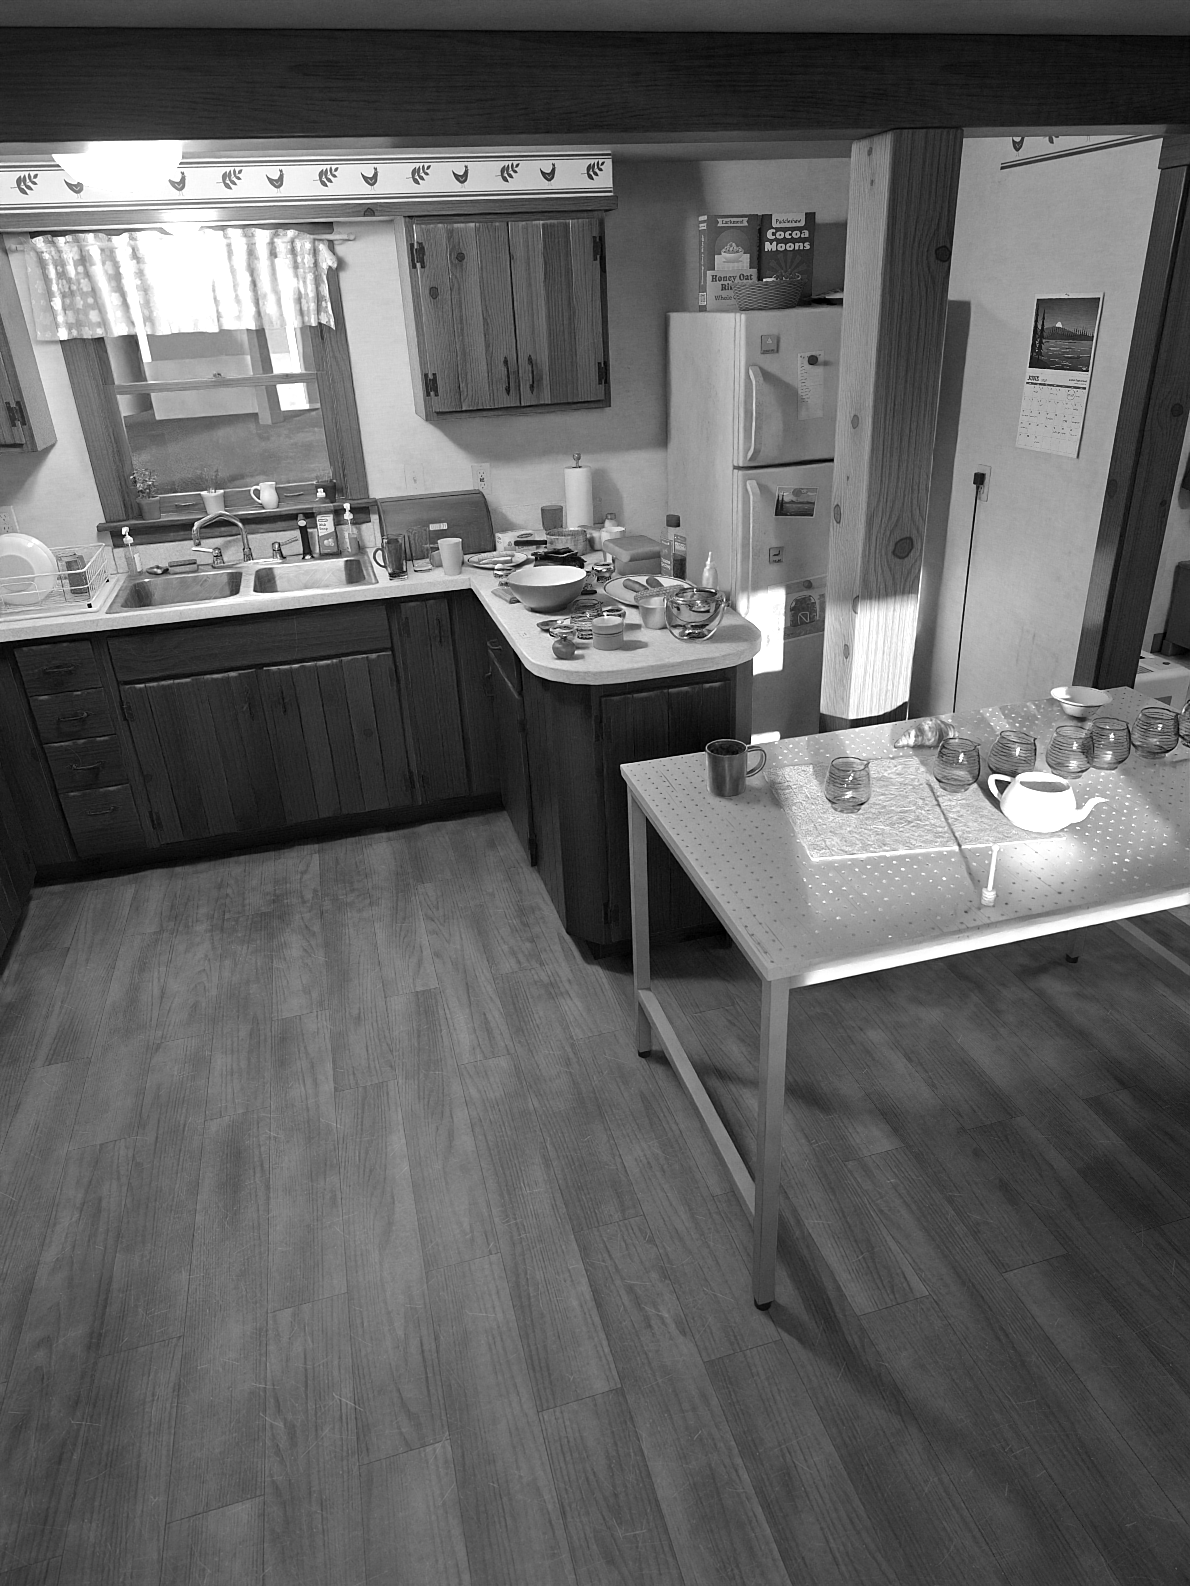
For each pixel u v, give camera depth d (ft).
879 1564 4.948
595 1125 7.658
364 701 11.204
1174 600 15.999
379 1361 6.024
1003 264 10.211
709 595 8.645
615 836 8.683
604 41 5.727
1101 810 6.309
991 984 8.958
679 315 11.740
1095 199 8.950
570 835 8.869
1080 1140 7.302
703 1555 5.019
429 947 9.884
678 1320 6.173
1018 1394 5.667
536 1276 6.498
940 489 11.834
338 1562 5.068
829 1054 8.242
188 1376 5.996
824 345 10.450
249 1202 7.150
